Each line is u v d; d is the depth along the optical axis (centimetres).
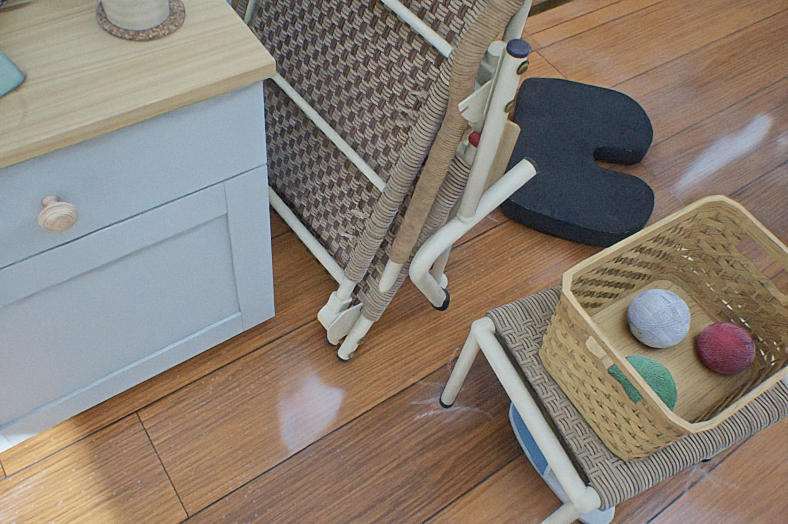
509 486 111.2
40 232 71.7
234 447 109.8
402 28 88.6
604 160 155.7
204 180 80.5
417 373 120.9
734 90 177.0
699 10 196.2
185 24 72.5
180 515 103.0
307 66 103.1
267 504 105.3
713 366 90.5
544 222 138.7
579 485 83.8
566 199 138.0
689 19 193.0
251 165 83.4
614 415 81.3
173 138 72.7
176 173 76.9
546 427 87.7
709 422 70.8
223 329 110.0
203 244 90.8
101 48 69.0
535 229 142.8
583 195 139.2
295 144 110.0
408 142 90.3
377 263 108.6
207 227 88.6
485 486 110.8
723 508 113.2
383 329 125.1
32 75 65.8
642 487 84.7
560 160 145.1
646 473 84.9
